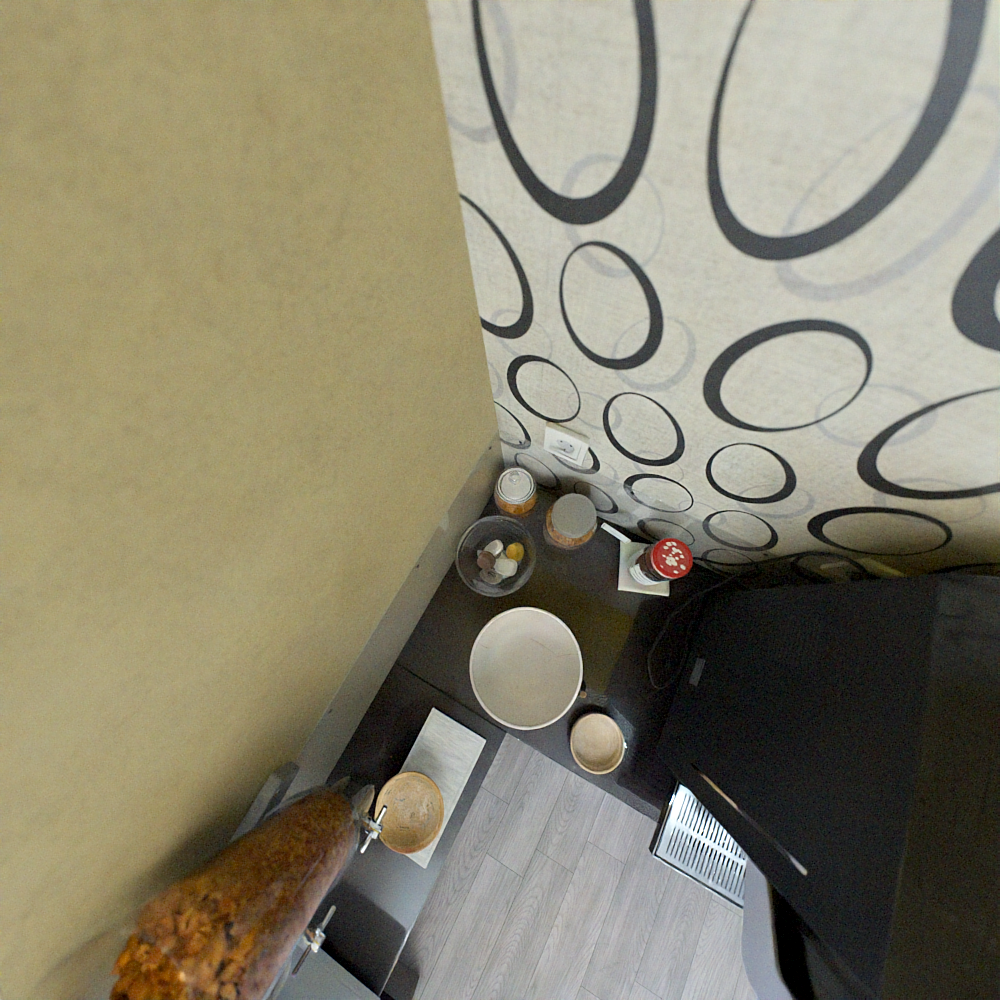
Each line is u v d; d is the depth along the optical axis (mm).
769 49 152
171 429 178
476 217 305
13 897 202
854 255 202
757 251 226
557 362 430
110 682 205
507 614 684
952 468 289
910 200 171
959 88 136
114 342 143
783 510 467
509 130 232
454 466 574
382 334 289
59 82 102
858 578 481
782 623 502
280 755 457
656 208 233
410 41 195
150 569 199
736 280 248
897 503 355
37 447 135
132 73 114
